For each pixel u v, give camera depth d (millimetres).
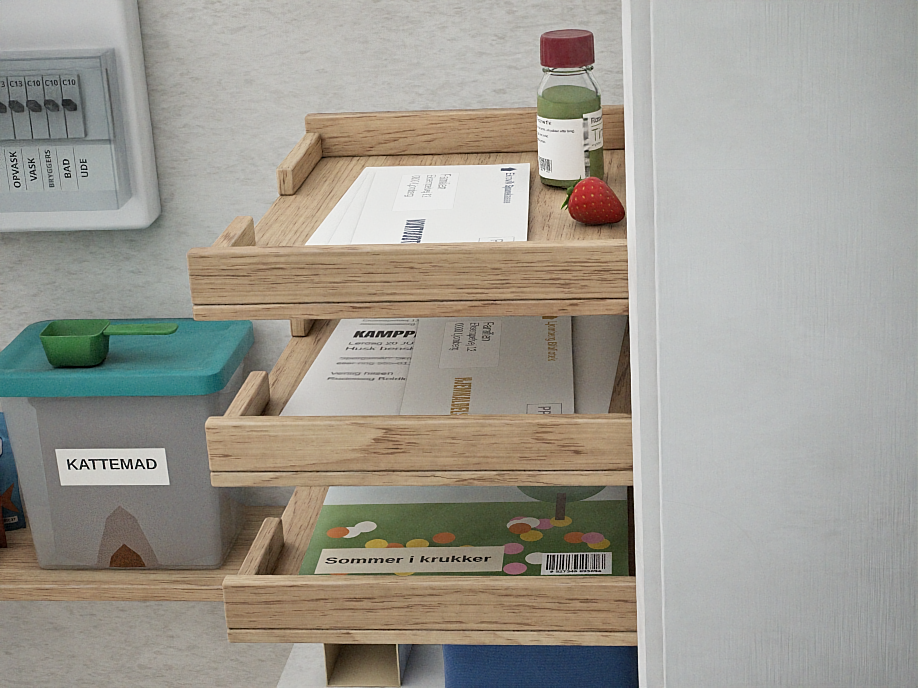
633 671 1602
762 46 831
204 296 1060
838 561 912
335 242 1157
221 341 1830
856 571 913
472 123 1364
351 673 1730
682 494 910
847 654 929
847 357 876
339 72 1816
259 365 1932
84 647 2072
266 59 1820
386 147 1378
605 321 1316
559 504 1252
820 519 906
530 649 1601
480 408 1162
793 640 930
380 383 1223
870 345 873
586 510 1241
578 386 1198
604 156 1343
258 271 1051
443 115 1365
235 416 1094
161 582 1824
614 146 1358
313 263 1045
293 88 1826
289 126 1840
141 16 1819
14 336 1952
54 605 2058
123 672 2078
